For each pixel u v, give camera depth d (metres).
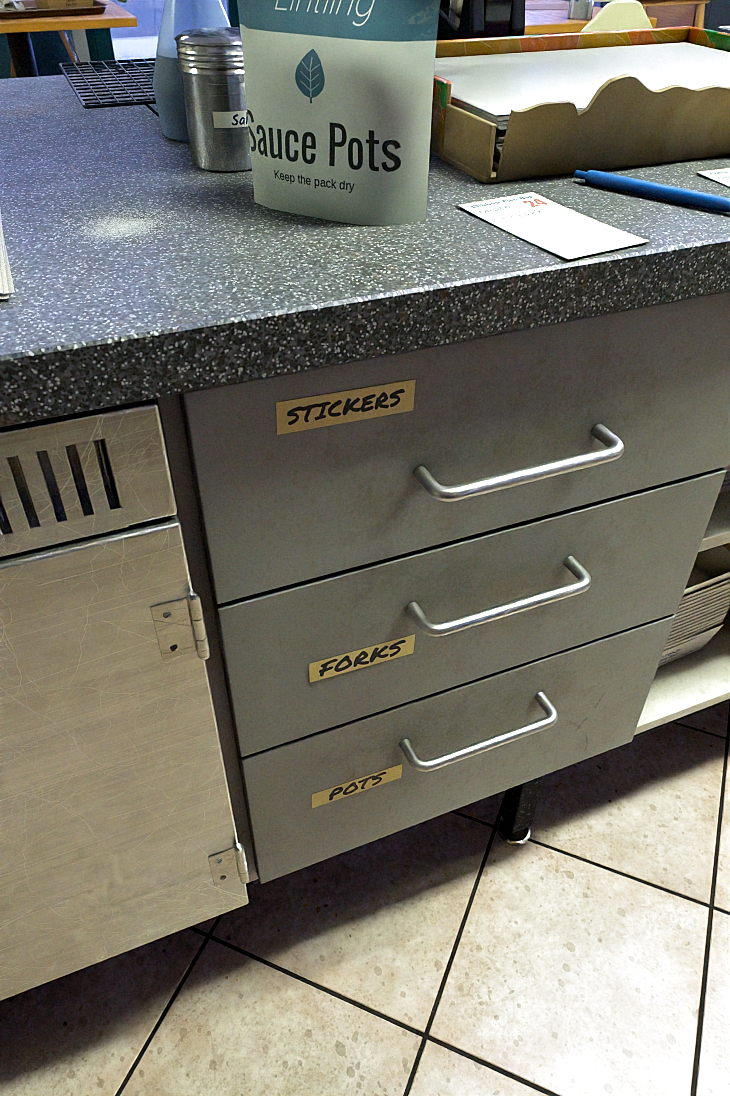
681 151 0.716
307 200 0.594
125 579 0.534
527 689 0.845
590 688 0.895
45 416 0.451
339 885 1.115
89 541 0.510
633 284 0.560
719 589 1.044
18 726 0.575
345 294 0.489
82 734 0.604
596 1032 0.973
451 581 0.692
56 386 0.443
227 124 0.667
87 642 0.553
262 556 0.592
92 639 0.554
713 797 1.225
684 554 0.809
